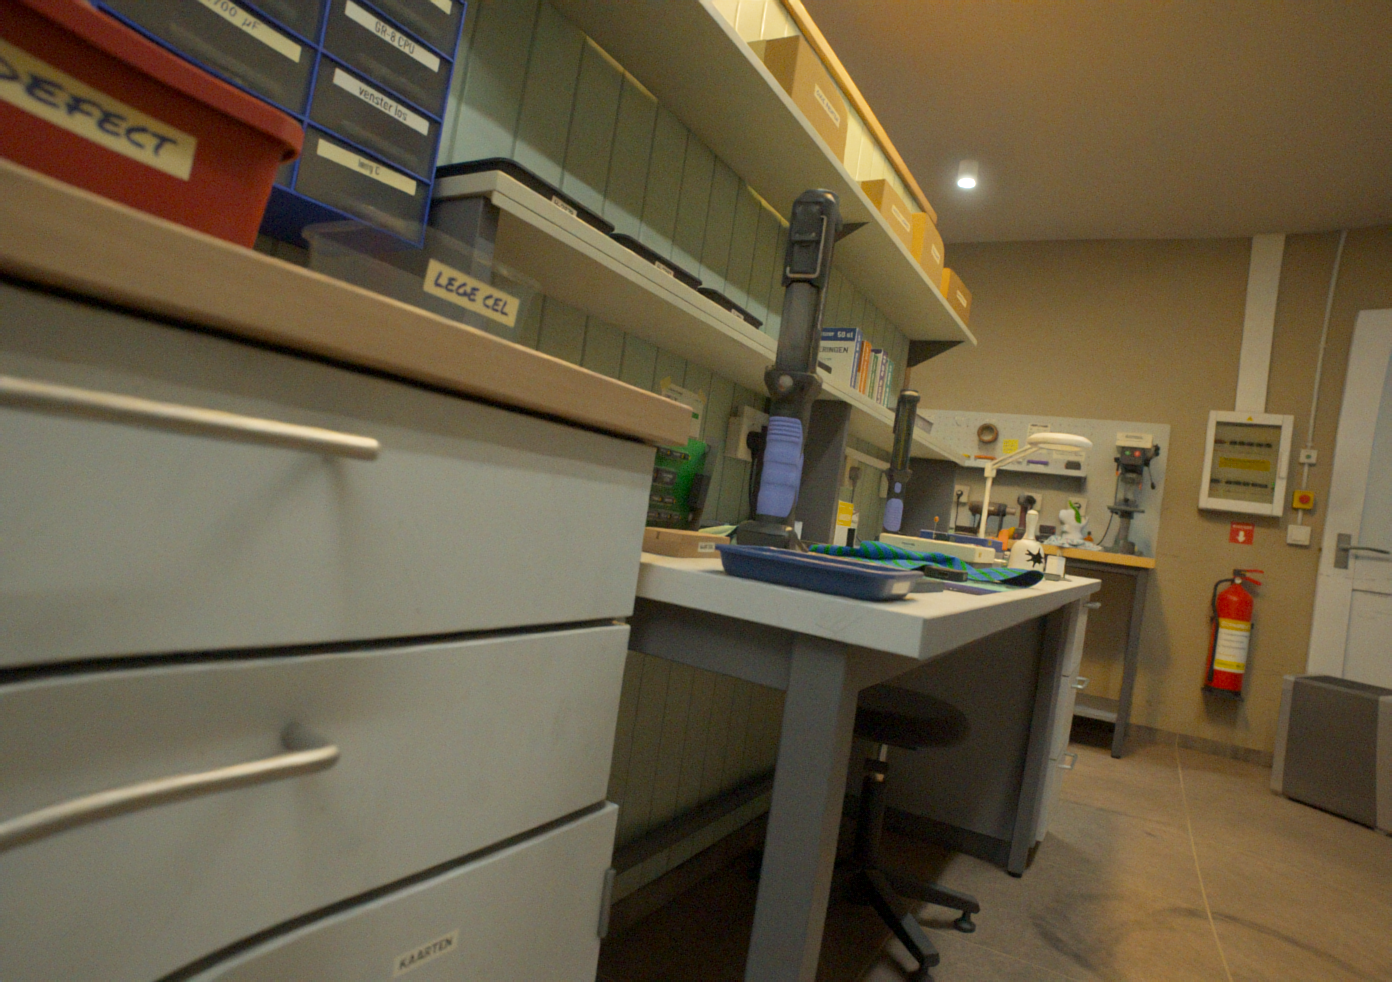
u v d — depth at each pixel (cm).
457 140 94.2
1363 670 320.9
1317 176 306.3
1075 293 402.6
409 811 40.1
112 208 24.8
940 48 260.9
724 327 111.1
